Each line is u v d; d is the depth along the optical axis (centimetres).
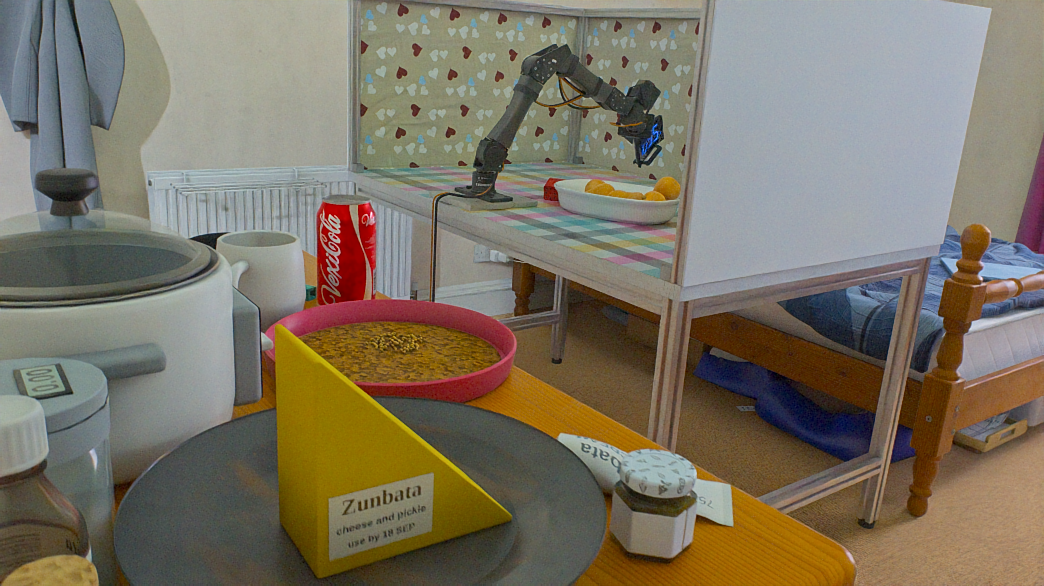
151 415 50.9
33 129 265.6
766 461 269.1
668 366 163.9
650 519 47.9
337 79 325.4
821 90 165.7
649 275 163.9
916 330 218.4
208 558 40.6
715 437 284.0
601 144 310.4
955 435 287.1
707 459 268.0
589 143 315.7
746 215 162.2
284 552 42.4
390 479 41.2
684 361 165.3
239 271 75.6
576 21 308.3
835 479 213.9
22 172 272.2
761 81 154.5
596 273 178.1
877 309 250.4
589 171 301.1
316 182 317.4
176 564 38.9
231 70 301.6
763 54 152.8
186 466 47.5
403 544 42.7
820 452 277.7
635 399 311.3
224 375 56.5
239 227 305.0
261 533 43.9
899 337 219.2
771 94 157.1
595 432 64.9
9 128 266.9
